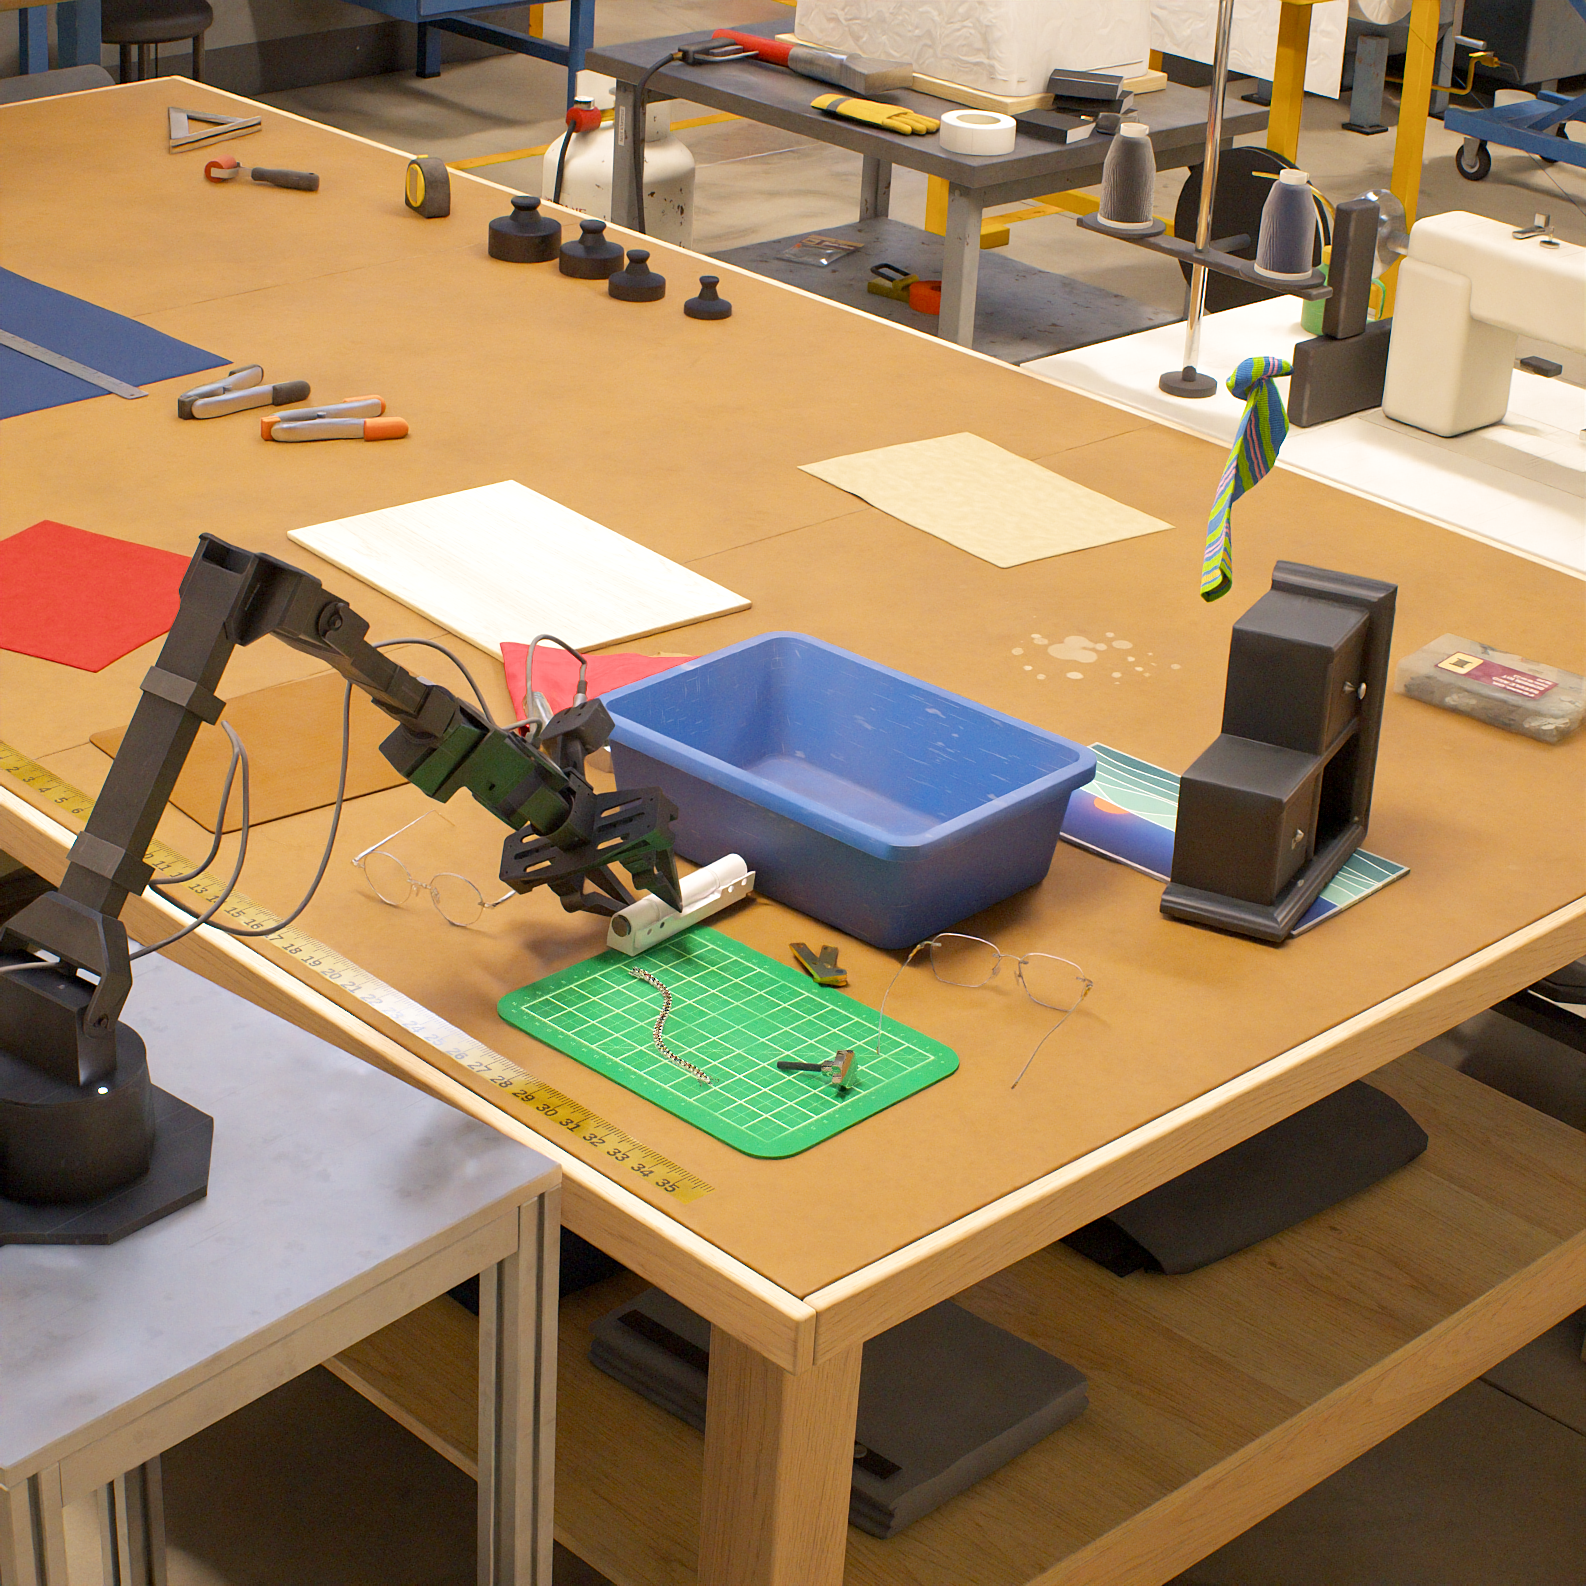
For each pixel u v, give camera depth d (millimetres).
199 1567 3051
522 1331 2236
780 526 3400
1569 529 3532
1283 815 2598
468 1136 2234
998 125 5508
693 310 4025
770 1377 2316
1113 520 3467
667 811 2483
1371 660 2717
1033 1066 2427
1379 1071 3489
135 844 2115
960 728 2749
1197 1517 2857
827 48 5906
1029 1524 2760
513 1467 2288
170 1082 2275
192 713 2122
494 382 3769
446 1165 2199
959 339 5638
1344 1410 2985
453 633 3098
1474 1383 3432
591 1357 2935
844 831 2529
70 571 3190
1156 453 3671
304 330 3912
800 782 2840
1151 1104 2386
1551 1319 3243
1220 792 2608
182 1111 2224
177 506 3365
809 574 3284
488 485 3441
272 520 3342
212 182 4494
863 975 2540
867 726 2817
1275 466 3656
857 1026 2462
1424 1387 3089
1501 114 8078
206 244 4220
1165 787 2868
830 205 7462
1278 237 3687
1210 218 3788
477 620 3112
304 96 8164
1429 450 3740
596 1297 3035
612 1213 2240
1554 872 2766
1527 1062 4063
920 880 2548
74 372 3727
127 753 2129
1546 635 3250
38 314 3922
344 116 7995
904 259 6392
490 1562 2343
